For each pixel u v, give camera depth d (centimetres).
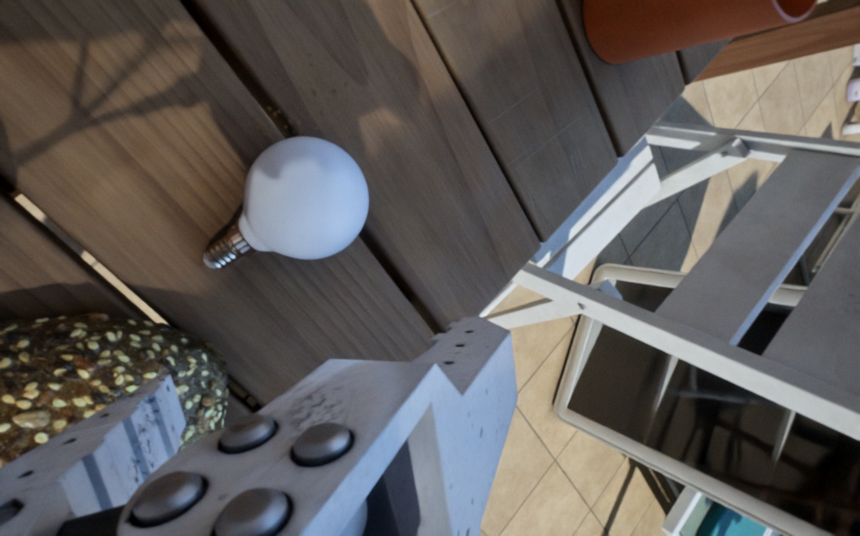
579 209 72.0
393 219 24.7
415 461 6.2
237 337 21.4
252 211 17.8
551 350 142.2
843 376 42.0
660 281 126.5
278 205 17.0
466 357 8.6
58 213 17.3
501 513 141.1
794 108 201.8
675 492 192.0
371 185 23.8
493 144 27.6
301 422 5.0
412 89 24.2
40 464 7.2
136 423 8.8
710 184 175.5
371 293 24.7
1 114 16.1
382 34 22.9
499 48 26.7
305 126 21.6
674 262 170.4
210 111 19.5
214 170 19.9
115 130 17.9
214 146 19.7
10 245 16.7
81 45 17.0
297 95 21.2
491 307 106.8
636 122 34.0
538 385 141.4
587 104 31.1
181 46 18.6
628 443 121.8
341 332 24.1
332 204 17.4
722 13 23.6
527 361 137.4
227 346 21.2
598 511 168.0
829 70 214.2
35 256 17.2
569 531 160.5
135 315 19.2
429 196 25.7
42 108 16.7
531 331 136.4
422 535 6.6
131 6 17.6
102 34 17.2
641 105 34.0
